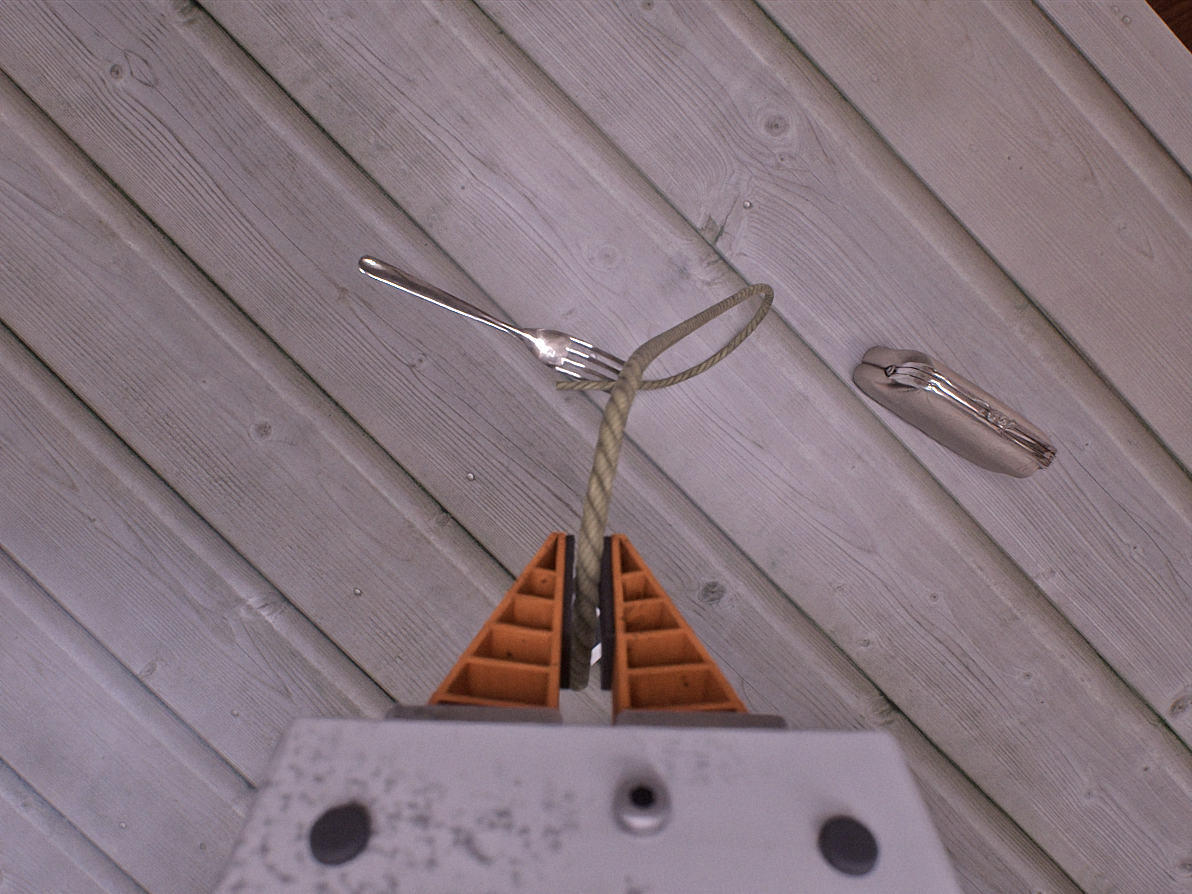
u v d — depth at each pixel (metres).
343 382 0.496
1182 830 0.518
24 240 0.491
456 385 0.495
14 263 0.493
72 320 0.496
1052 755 0.514
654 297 0.485
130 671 0.524
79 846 0.541
